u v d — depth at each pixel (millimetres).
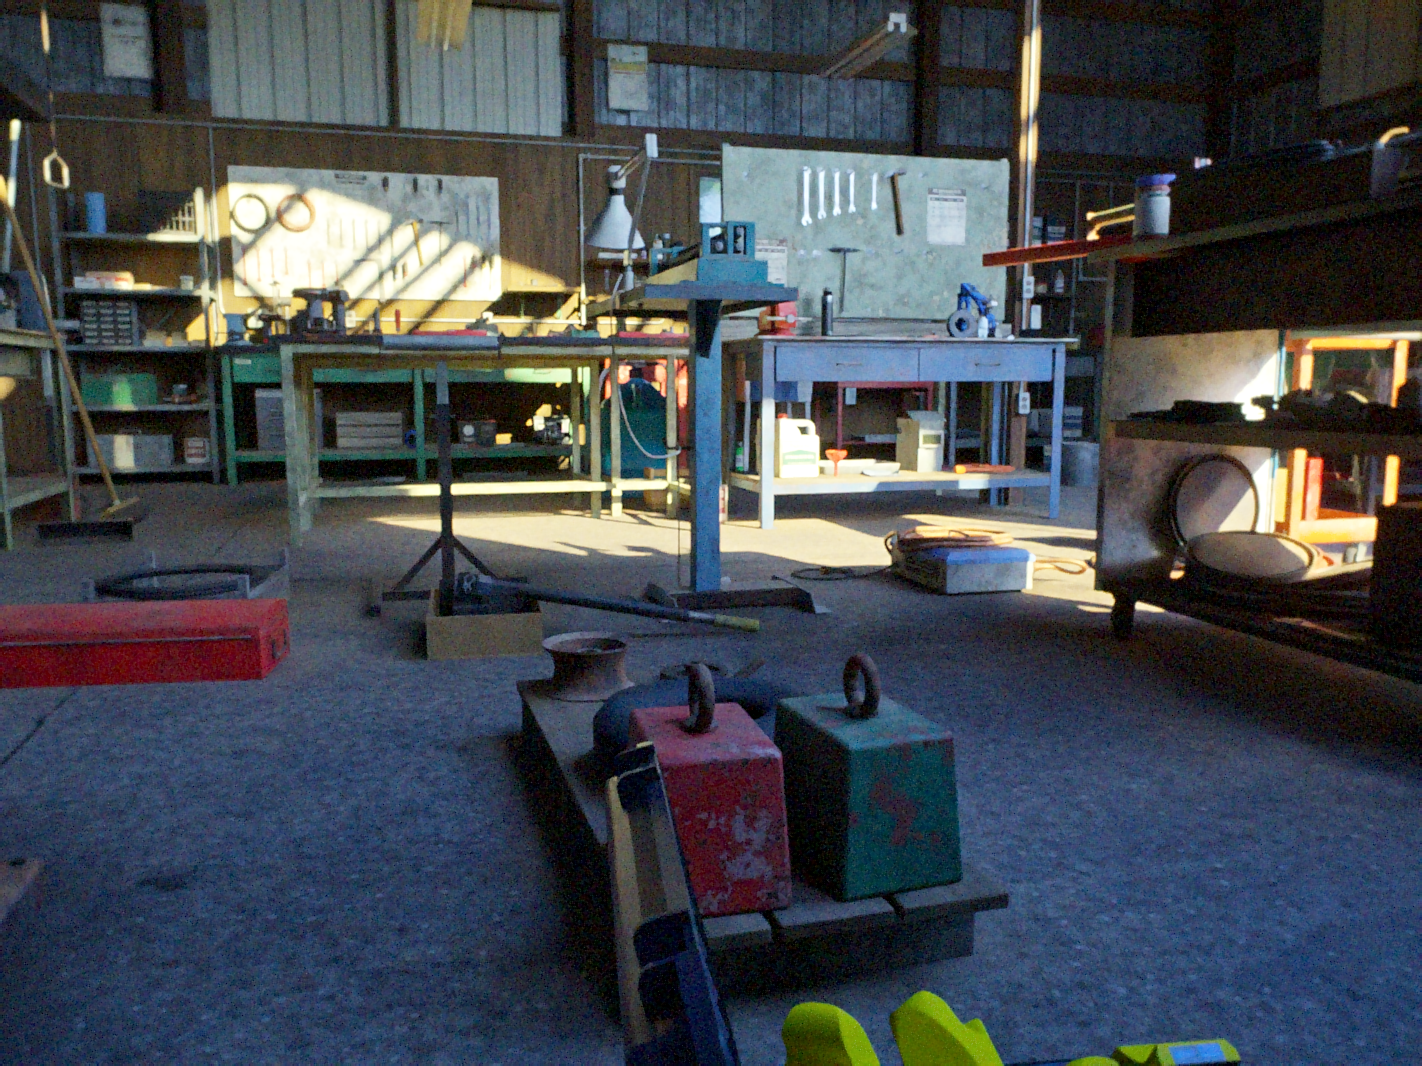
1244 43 9719
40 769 1965
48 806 1793
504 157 8250
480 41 8282
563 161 8365
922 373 5307
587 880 1523
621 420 6481
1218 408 2602
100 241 7615
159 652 2517
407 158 8073
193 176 7721
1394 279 2120
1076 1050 1133
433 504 6281
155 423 7867
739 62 8771
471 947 1342
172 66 7612
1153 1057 926
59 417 5426
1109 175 9572
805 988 1250
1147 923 1399
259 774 1938
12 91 1549
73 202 7544
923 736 1237
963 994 1237
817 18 8931
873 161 5724
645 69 8585
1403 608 2244
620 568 4094
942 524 5356
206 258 7808
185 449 7619
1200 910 1433
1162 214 2636
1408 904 1449
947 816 1248
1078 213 9553
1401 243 2102
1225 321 2550
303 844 1643
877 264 5802
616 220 3184
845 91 9068
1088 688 2476
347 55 8056
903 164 5769
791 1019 827
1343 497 6585
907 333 5872
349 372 7509
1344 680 2539
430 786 1879
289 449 4574
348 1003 1221
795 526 5289
